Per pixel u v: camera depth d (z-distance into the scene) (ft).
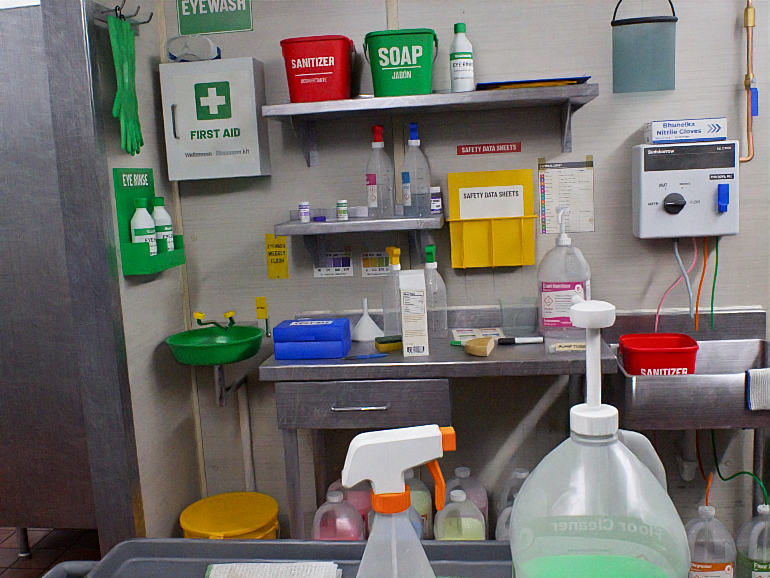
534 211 7.937
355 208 8.110
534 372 6.608
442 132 7.930
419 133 7.959
